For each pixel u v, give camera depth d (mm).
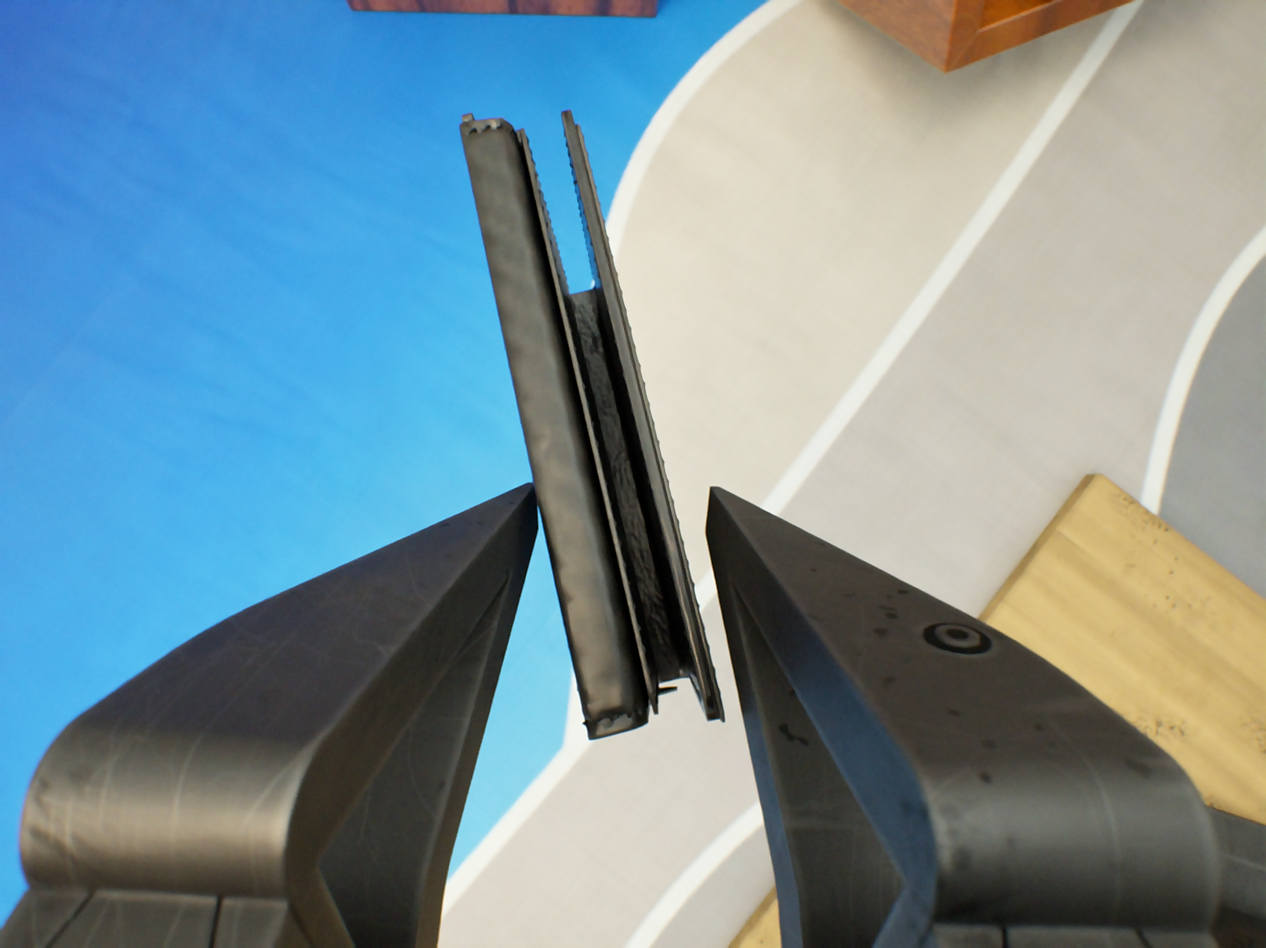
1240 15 355
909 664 65
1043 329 348
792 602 78
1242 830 318
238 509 346
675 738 340
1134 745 53
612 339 136
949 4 263
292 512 346
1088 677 330
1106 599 331
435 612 76
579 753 340
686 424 347
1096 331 348
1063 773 51
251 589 344
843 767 65
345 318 350
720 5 356
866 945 79
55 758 51
